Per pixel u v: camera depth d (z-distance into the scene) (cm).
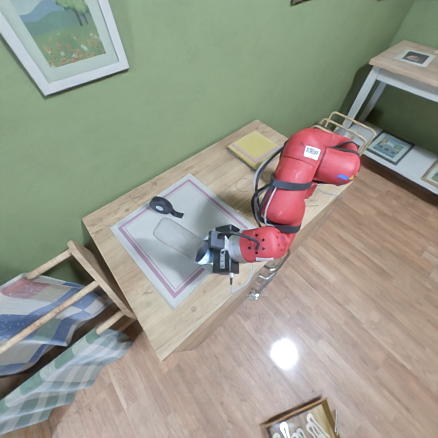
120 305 79.3
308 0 90.4
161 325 61.2
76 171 70.7
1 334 71.9
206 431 107.6
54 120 57.7
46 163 63.1
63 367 76.1
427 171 178.6
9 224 67.2
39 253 81.4
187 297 65.4
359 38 140.0
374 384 117.4
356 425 108.3
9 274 78.5
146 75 66.1
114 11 51.8
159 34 61.4
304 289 146.2
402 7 152.9
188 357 125.0
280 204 42.1
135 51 60.1
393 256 159.0
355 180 202.0
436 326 132.9
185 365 122.9
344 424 108.5
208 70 79.7
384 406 112.3
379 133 206.8
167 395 115.5
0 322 70.4
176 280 68.3
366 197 190.4
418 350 126.0
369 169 210.0
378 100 208.4
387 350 126.1
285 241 48.2
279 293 144.8
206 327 86.3
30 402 75.7
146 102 71.6
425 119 189.4
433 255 159.2
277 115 132.9
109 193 85.3
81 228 87.1
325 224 175.1
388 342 128.4
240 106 104.5
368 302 141.1
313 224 113.4
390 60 149.8
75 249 71.7
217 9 67.7
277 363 123.0
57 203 73.4
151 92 70.6
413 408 111.7
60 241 84.3
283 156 43.8
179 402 113.9
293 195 41.9
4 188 60.1
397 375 119.5
